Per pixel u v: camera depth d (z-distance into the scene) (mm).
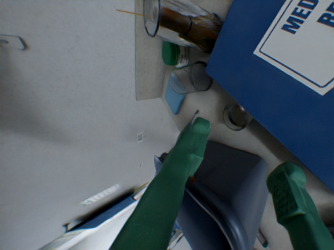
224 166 180
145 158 982
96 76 314
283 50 116
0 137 267
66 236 1282
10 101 237
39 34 202
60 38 223
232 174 159
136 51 315
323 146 106
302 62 106
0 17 163
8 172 340
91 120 403
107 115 430
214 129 275
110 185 949
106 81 341
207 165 183
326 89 98
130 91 417
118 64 328
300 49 105
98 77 319
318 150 110
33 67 226
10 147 297
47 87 263
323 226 58
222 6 196
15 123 269
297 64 109
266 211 209
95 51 274
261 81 138
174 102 371
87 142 463
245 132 211
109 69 322
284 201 72
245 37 142
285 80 120
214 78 195
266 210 209
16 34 185
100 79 326
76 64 269
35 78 239
